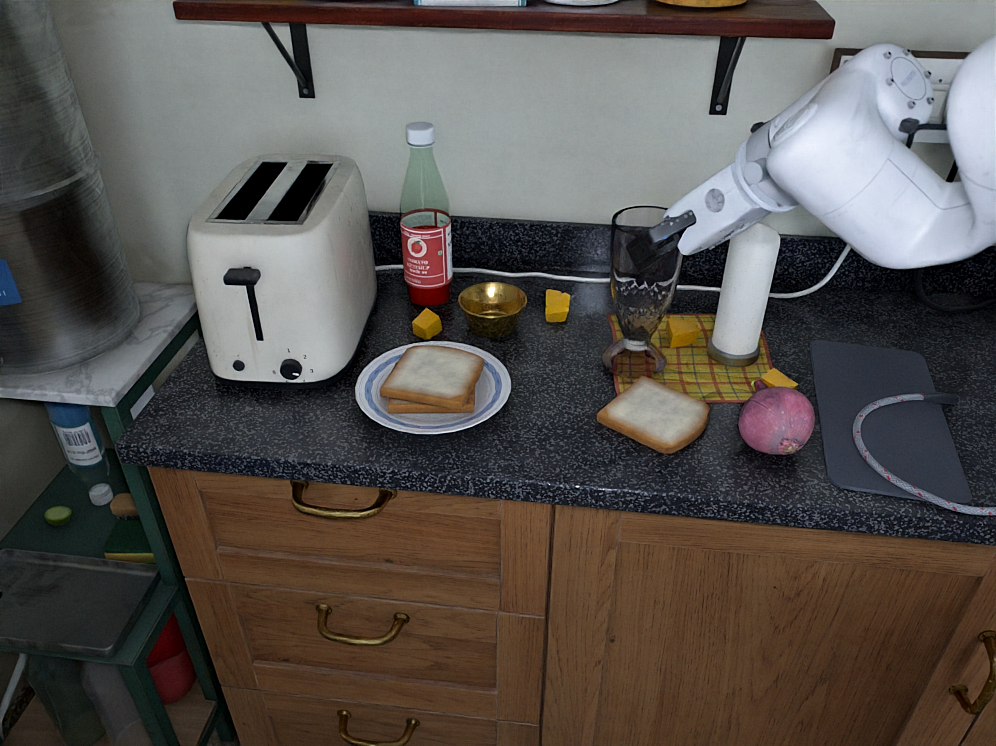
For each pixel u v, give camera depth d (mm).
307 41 1034
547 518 866
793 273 1116
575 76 1018
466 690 1070
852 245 599
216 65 1071
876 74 580
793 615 914
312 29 1028
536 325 1037
